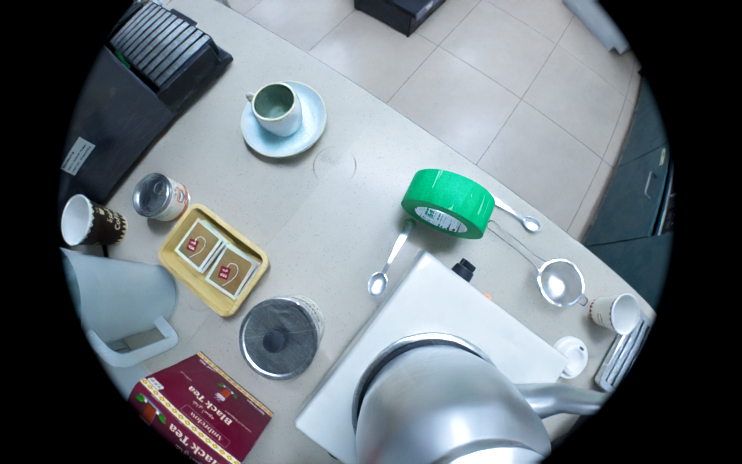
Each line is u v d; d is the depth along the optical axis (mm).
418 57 1569
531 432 169
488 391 197
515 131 1459
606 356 373
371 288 406
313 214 436
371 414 229
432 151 461
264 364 309
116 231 402
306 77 495
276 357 311
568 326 394
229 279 390
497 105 1496
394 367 270
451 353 264
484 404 184
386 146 463
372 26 1625
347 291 409
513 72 1552
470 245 424
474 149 1433
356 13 1652
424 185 341
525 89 1524
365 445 209
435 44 1594
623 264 891
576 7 1639
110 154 390
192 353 385
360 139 466
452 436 167
